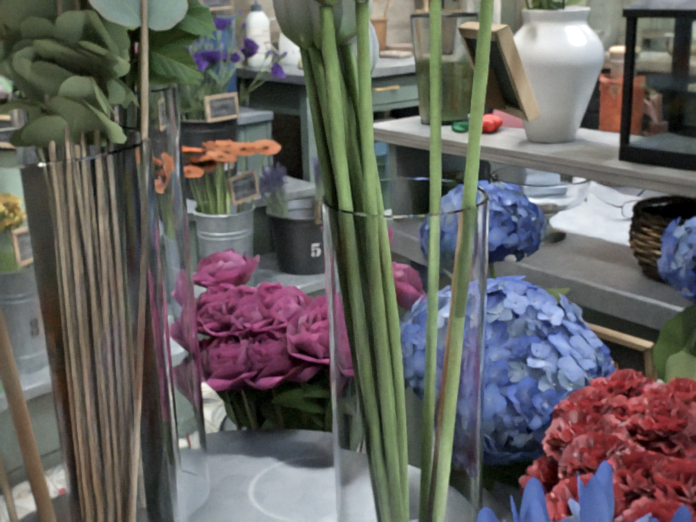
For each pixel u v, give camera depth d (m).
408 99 3.483
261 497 0.934
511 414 0.871
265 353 1.059
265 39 3.416
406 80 3.455
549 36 1.282
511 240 1.109
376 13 3.896
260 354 1.061
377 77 3.363
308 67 0.691
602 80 1.734
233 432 1.069
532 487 0.537
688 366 0.975
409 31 4.037
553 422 0.763
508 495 1.002
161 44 0.749
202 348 1.135
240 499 0.931
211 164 2.765
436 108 0.751
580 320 0.947
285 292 1.122
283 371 1.061
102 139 0.574
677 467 0.656
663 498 0.640
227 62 2.830
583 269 1.288
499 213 1.126
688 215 1.295
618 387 0.807
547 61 1.278
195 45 3.057
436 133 0.755
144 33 0.521
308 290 2.875
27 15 0.547
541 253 1.366
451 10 3.945
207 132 2.902
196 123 2.887
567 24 1.286
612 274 1.263
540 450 0.870
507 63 0.660
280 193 2.900
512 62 0.660
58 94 0.556
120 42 0.581
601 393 0.796
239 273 1.252
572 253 1.361
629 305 1.191
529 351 0.889
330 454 1.013
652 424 0.730
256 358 1.059
